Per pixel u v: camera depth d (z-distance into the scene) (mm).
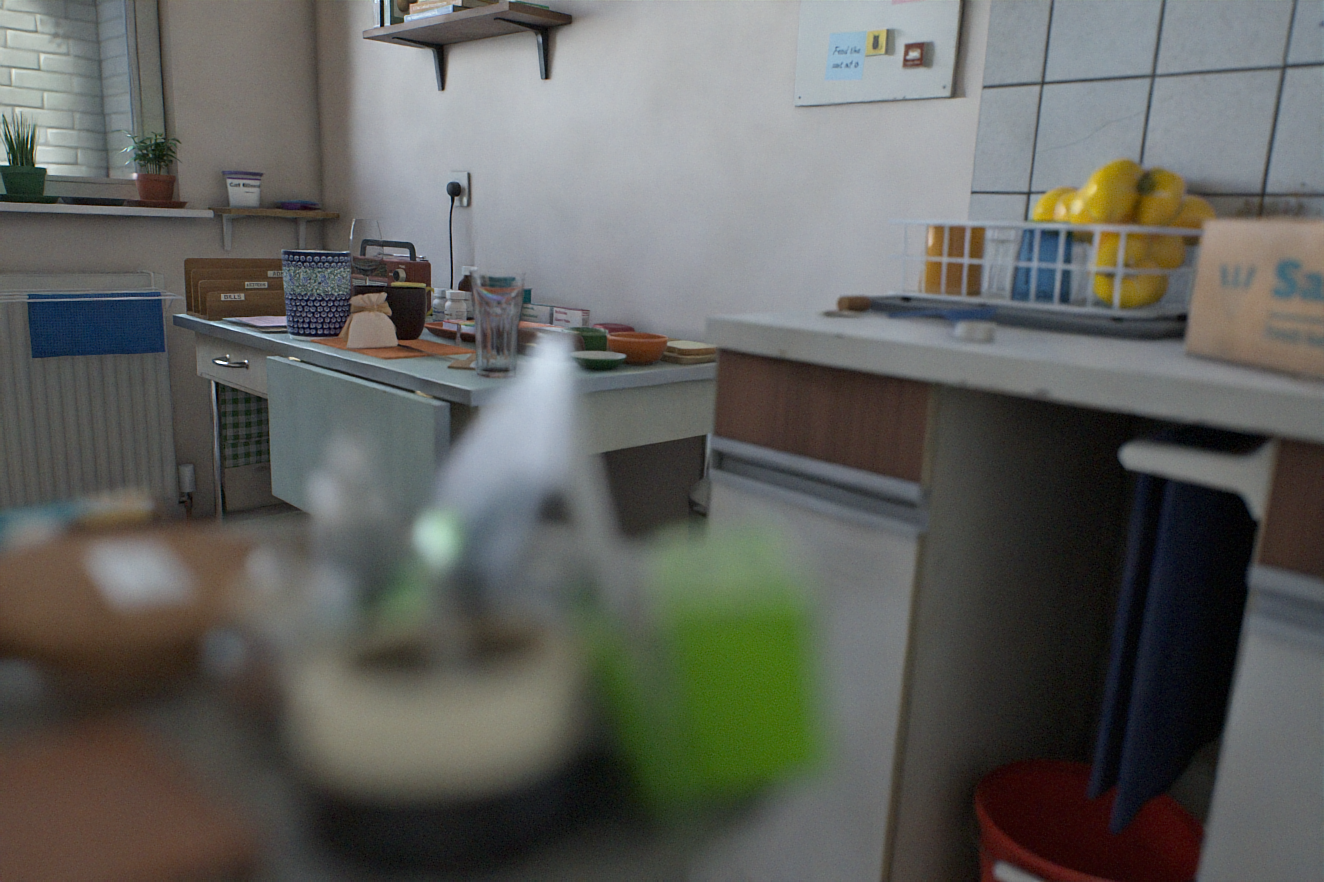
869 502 1096
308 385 1760
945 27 1550
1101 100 1408
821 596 1141
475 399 1459
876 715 1106
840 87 1697
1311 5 1221
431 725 211
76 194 2658
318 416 1747
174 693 314
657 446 2137
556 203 2276
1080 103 1429
